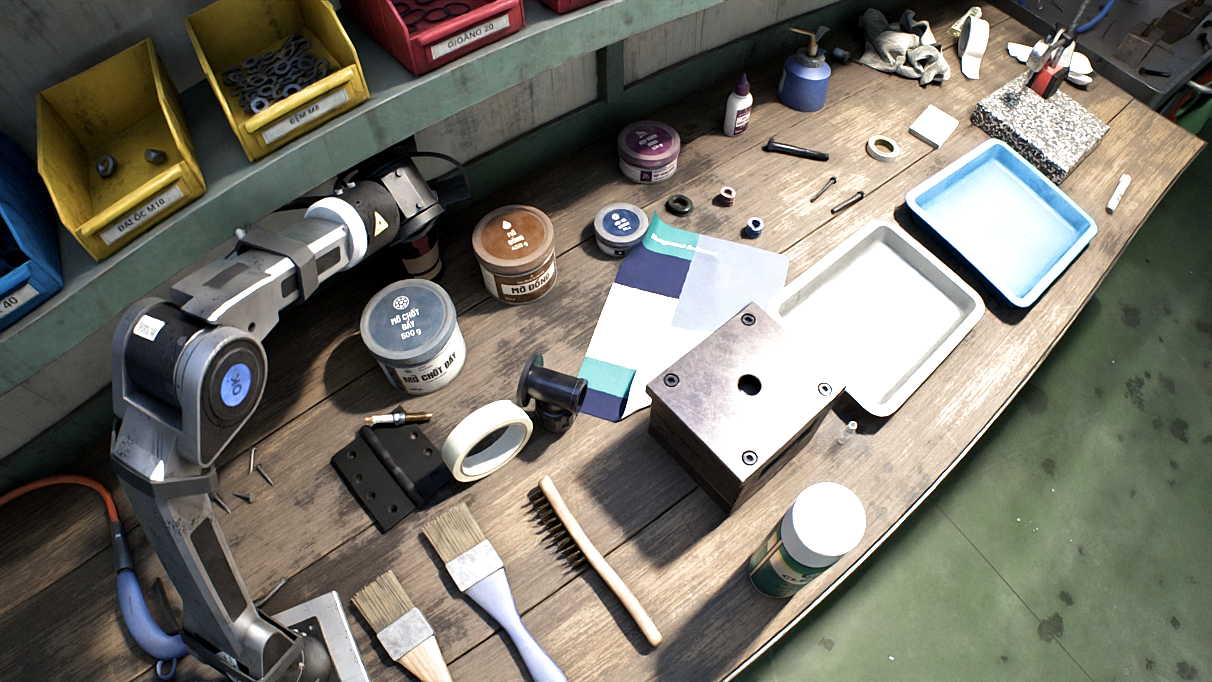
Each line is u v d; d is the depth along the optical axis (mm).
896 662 1325
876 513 670
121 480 335
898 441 713
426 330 701
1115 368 1706
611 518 677
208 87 504
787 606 623
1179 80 1161
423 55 466
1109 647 1282
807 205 901
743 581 639
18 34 397
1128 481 1511
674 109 1013
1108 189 941
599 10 510
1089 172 962
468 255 862
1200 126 1477
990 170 946
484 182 893
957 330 753
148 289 415
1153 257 1949
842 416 732
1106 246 870
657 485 695
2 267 391
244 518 674
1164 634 1287
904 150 968
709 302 815
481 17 466
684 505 683
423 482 694
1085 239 830
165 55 486
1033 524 1472
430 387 746
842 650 1350
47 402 631
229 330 344
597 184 925
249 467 707
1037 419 1630
